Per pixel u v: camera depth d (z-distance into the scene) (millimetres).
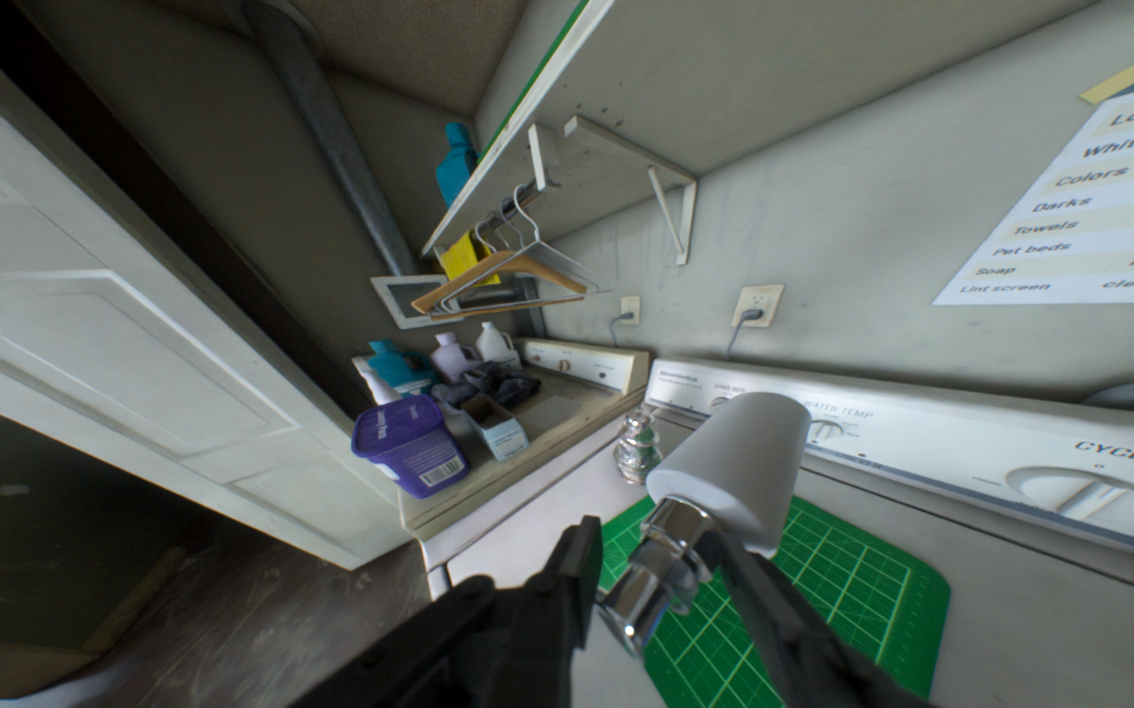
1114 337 253
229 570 984
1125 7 192
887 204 312
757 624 52
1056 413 224
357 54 563
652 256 577
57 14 397
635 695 164
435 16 508
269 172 582
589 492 335
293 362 667
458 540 289
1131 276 234
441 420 333
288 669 677
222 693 646
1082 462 213
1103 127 214
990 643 167
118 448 486
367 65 590
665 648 182
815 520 261
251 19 460
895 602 192
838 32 195
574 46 184
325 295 719
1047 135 231
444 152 782
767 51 205
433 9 496
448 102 722
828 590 203
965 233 284
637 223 565
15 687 670
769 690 158
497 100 687
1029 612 179
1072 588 189
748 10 171
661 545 78
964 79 245
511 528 295
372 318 812
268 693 637
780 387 369
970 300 302
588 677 174
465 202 427
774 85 243
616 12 162
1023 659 159
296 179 611
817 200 353
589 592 66
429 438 320
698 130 301
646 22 171
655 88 229
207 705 628
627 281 665
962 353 326
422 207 795
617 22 169
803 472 325
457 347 813
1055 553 212
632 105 247
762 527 78
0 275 358
